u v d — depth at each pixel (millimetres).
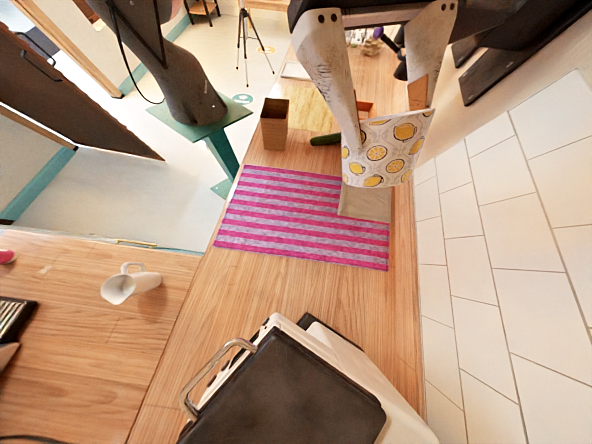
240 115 713
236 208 530
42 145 1430
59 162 1543
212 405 181
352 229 518
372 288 462
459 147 383
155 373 381
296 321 427
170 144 1716
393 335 424
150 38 427
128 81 1935
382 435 197
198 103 612
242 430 172
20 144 1319
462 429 261
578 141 217
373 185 185
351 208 539
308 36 109
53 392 363
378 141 151
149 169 1600
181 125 681
